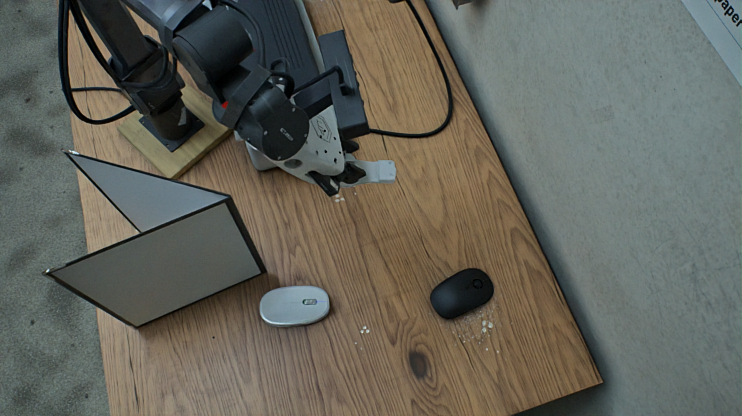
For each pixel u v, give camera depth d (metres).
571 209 0.870
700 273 0.623
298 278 0.948
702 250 0.609
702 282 0.623
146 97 0.905
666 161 0.626
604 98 0.705
